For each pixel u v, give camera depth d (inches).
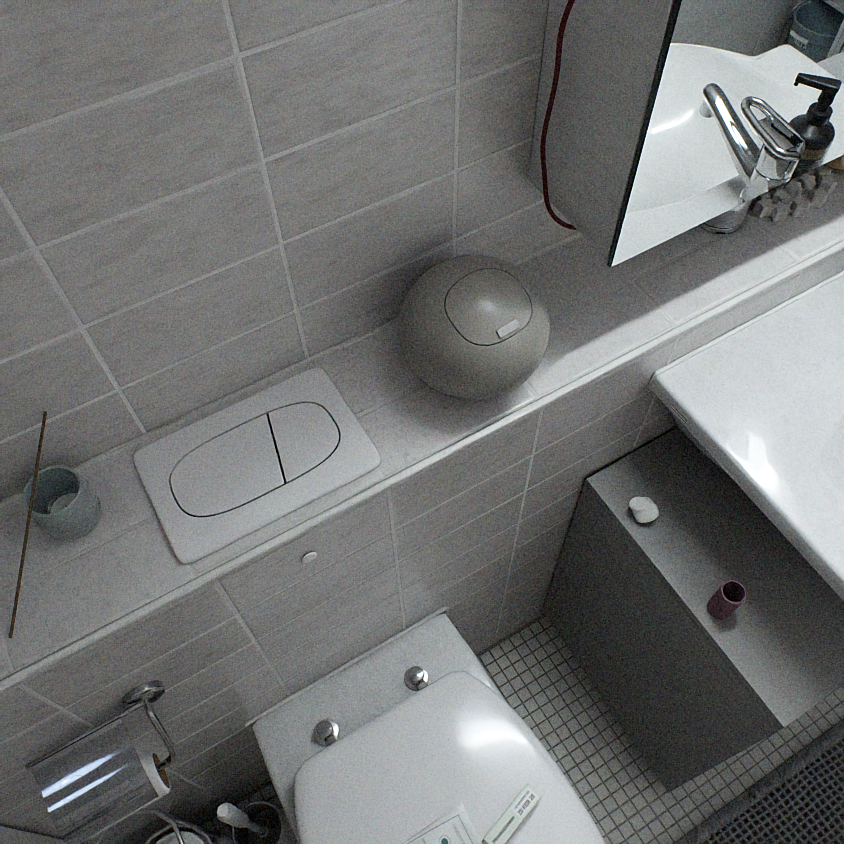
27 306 26.76
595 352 36.98
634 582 46.29
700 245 40.51
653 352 37.63
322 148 28.29
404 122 29.36
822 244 40.34
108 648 31.23
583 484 46.89
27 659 29.84
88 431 32.86
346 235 32.19
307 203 29.84
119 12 21.34
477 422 35.05
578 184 32.11
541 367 36.58
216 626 35.03
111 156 24.31
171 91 23.76
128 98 23.26
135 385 32.29
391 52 26.79
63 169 23.82
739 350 40.16
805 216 41.42
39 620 30.63
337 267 33.33
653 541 43.64
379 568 39.91
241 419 34.99
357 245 32.97
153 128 24.35
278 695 46.53
